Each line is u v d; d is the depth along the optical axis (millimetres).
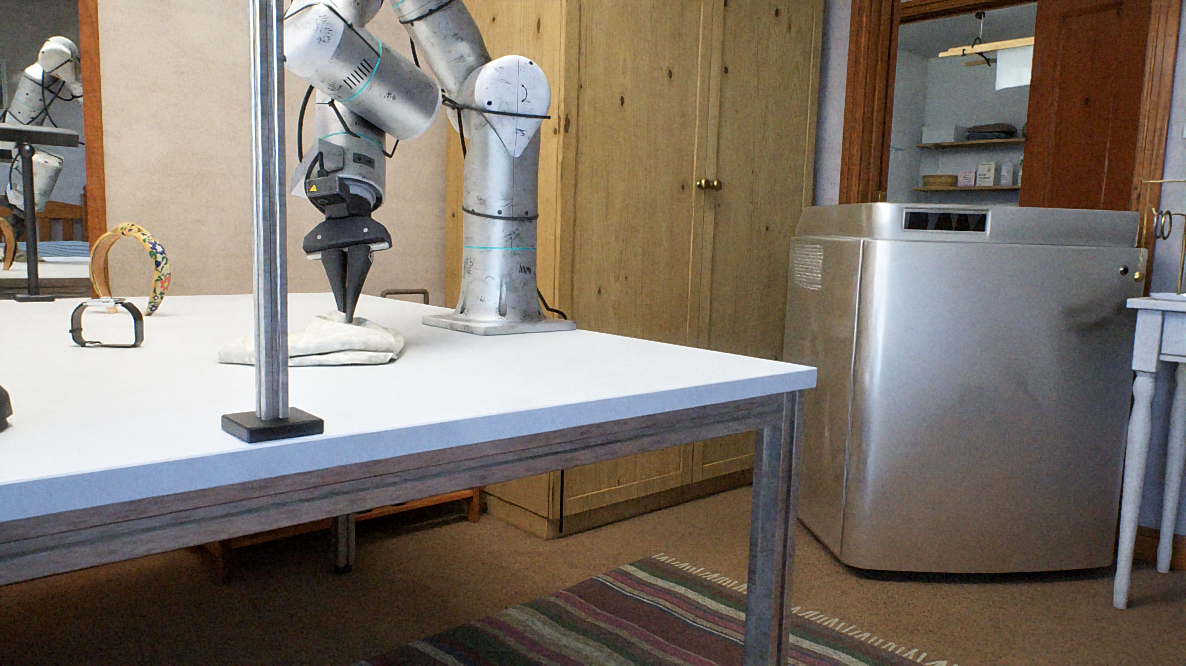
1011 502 2161
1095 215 2127
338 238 1121
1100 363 2154
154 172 2134
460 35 1368
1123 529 2058
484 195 1362
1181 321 1949
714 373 1027
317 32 1026
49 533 551
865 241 2121
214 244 2251
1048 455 2159
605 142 2362
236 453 615
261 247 641
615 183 2405
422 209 2658
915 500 2150
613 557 2303
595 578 2154
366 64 1080
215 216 2244
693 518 2643
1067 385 2141
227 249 2275
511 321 1372
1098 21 3510
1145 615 2043
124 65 2063
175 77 2142
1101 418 2178
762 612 1125
